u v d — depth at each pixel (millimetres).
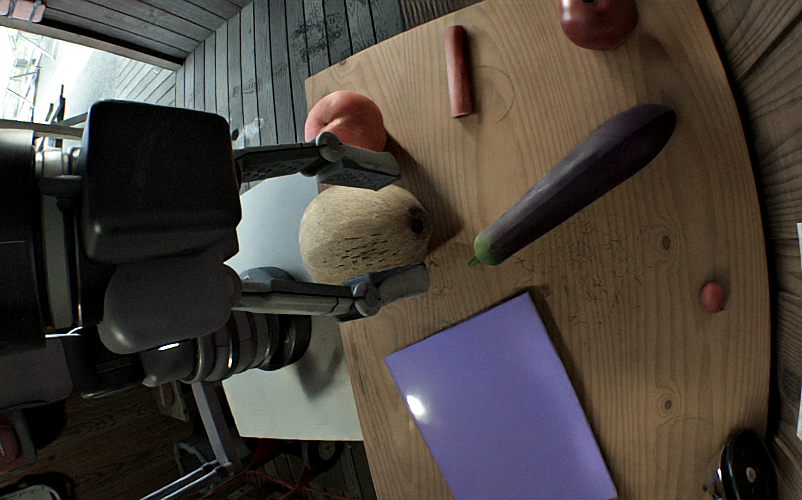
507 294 332
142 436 1557
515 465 326
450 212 350
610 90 274
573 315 306
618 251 285
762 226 226
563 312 310
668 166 259
